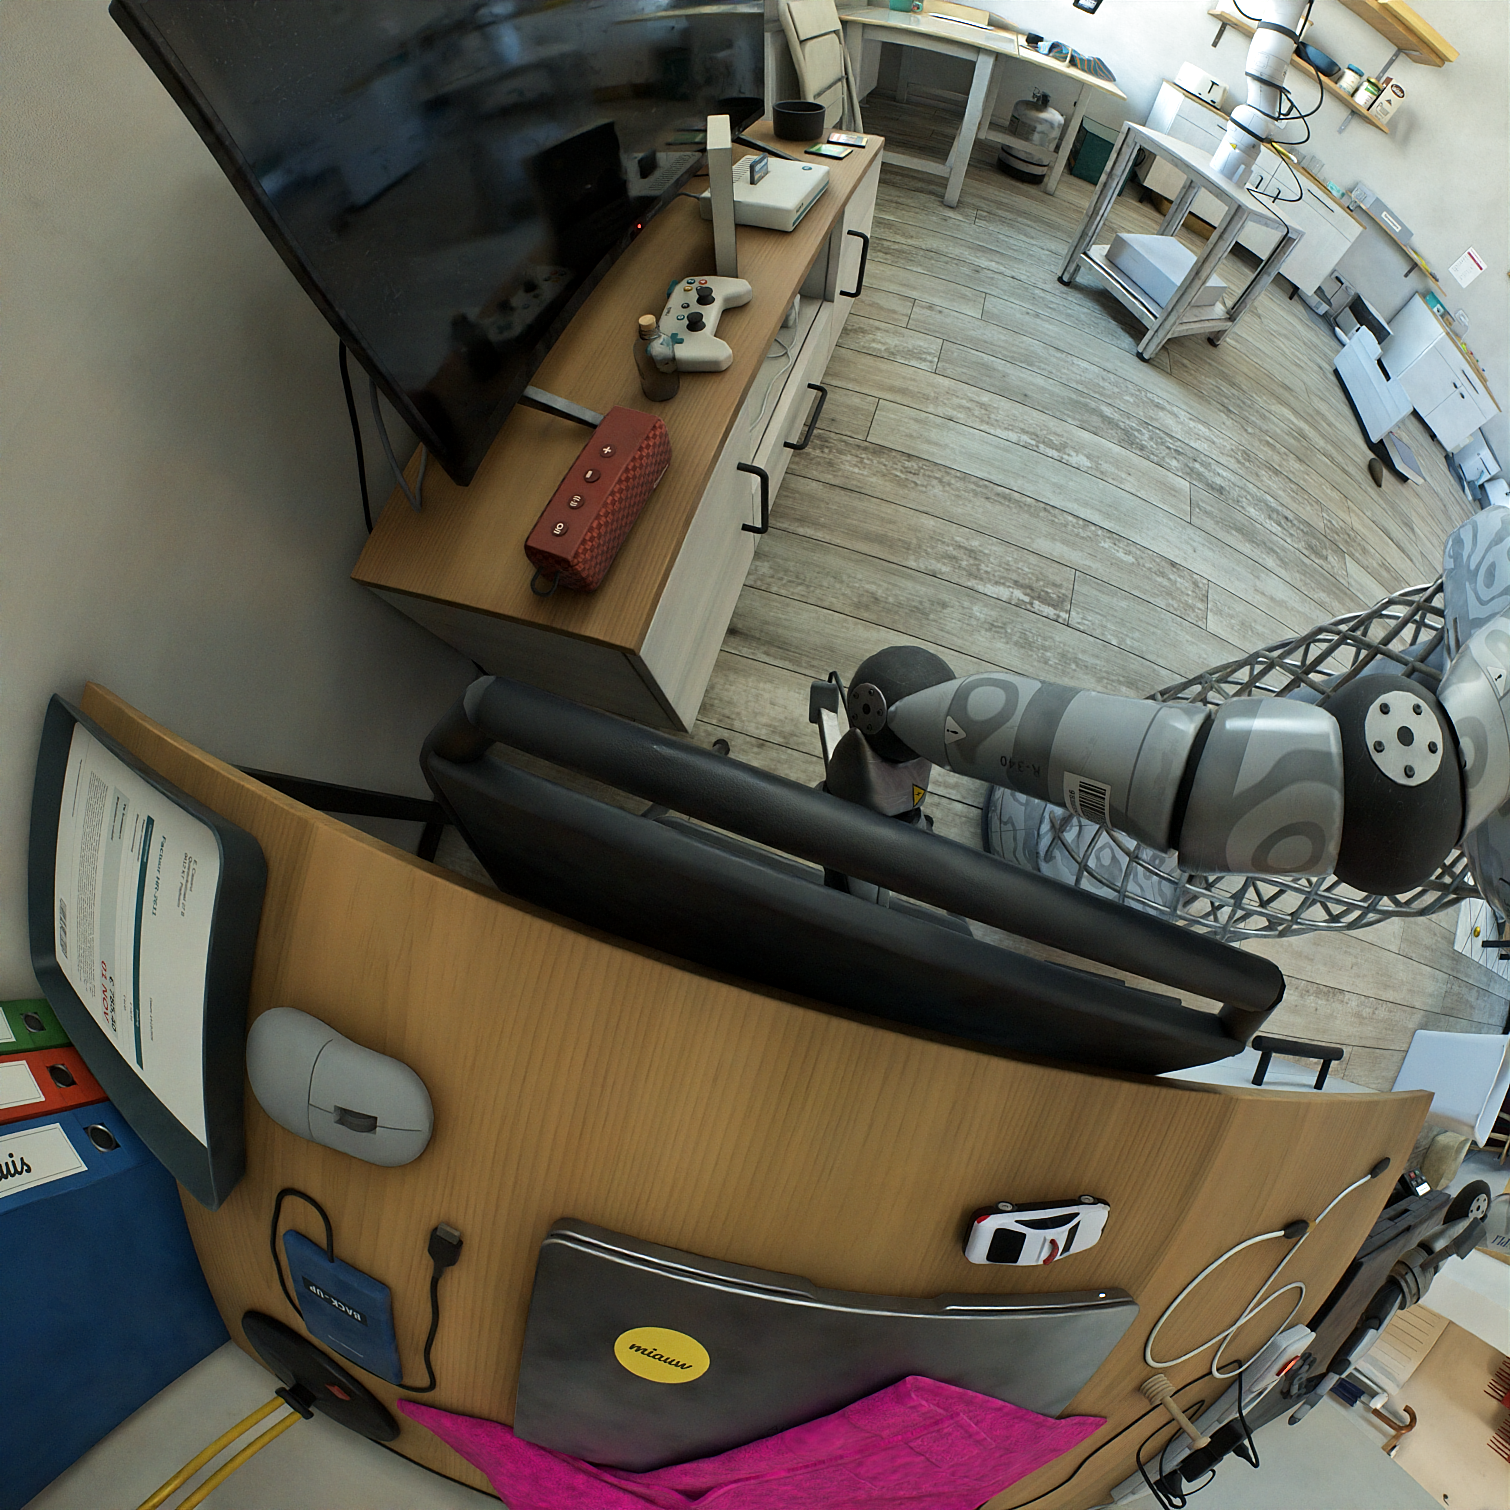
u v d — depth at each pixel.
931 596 1.030
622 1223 0.224
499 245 0.332
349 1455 0.137
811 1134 0.229
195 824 0.236
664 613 0.558
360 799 0.648
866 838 0.174
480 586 0.510
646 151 0.409
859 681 0.271
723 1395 0.189
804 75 0.584
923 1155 0.228
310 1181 0.222
